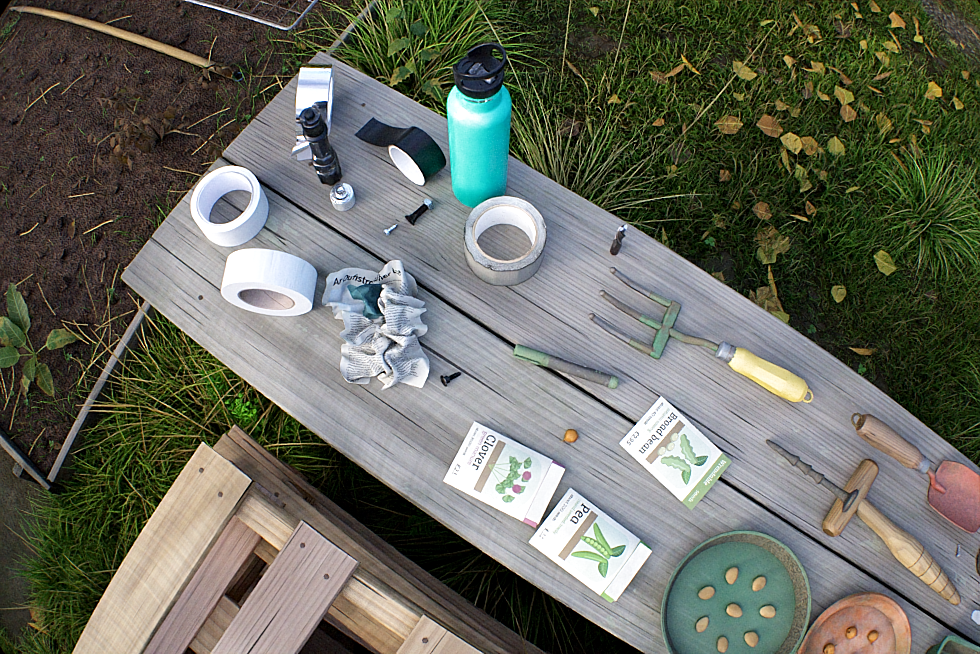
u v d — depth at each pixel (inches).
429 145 35.58
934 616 30.68
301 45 68.58
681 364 34.87
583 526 31.63
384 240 36.79
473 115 30.01
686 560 31.03
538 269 36.38
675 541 32.11
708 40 75.54
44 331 59.30
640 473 33.12
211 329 35.12
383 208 37.37
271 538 31.32
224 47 69.66
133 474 58.19
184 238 36.73
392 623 30.20
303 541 30.59
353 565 30.33
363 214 37.25
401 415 33.90
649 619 30.93
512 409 34.08
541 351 35.00
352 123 39.05
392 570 34.88
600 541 31.38
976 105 75.09
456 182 35.79
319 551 30.47
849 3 79.82
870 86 71.58
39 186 64.65
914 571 30.53
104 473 56.85
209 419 58.80
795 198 68.27
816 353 35.15
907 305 65.28
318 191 37.67
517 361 34.87
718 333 35.43
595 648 55.38
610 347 35.12
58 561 54.39
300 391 34.18
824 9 75.77
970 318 65.23
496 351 34.99
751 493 32.86
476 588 57.23
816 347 35.25
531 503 32.01
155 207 63.71
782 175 69.20
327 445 60.21
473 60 28.93
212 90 68.18
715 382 34.61
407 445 33.46
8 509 57.53
